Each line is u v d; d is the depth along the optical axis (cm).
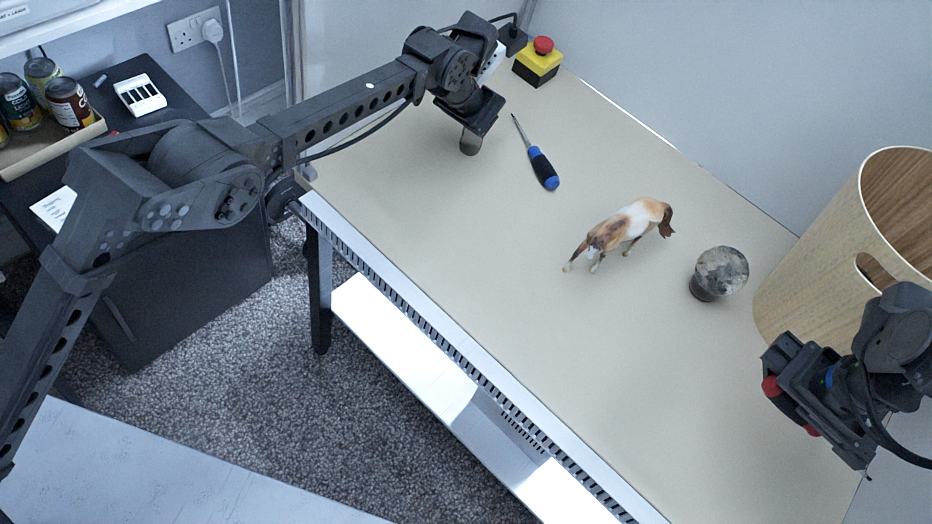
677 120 116.3
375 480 146.4
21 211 114.8
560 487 130.1
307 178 99.8
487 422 135.2
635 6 109.3
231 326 161.5
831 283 82.3
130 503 69.8
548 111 119.7
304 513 72.2
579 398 87.5
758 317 99.1
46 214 114.3
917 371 52.1
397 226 98.6
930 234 90.3
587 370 90.2
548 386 87.7
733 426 89.2
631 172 114.3
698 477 84.1
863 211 75.6
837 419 65.3
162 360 153.6
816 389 66.8
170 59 157.5
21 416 49.5
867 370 59.4
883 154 83.7
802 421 72.4
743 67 102.0
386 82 71.3
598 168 113.4
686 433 87.3
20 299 156.0
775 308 94.4
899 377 58.6
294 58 80.8
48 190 118.2
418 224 99.5
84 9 96.2
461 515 145.4
